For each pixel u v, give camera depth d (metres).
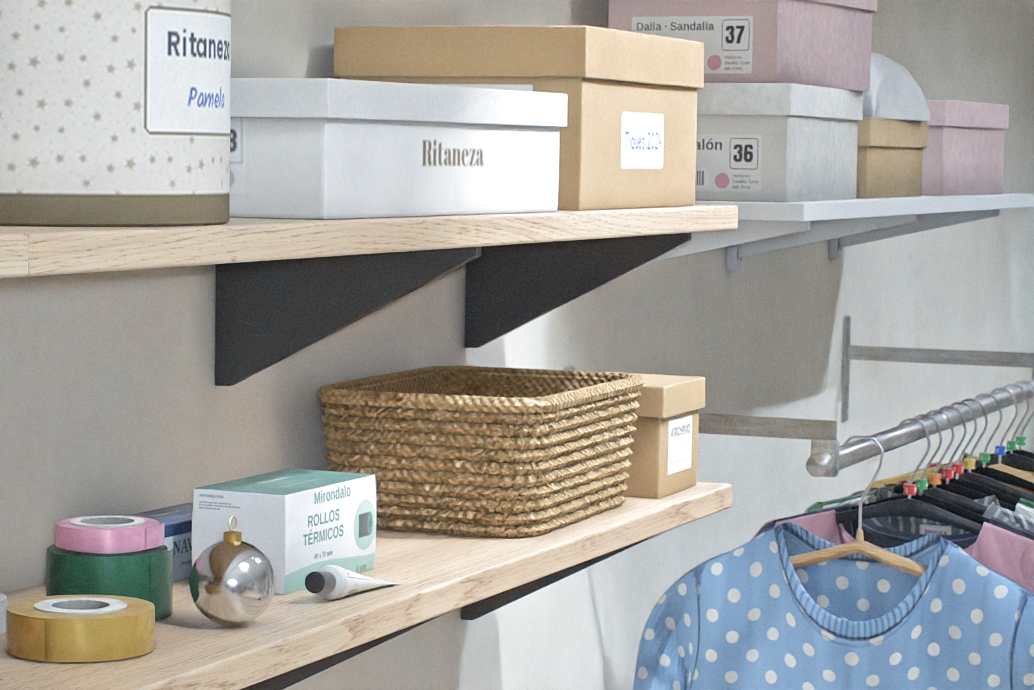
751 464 3.646
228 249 1.712
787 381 3.785
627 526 2.417
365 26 2.371
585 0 3.006
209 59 1.702
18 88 1.628
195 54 1.687
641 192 2.463
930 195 3.580
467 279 2.726
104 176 1.645
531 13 2.862
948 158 3.594
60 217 1.637
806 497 3.897
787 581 3.054
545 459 2.293
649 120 2.476
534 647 2.945
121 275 2.110
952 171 3.615
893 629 3.004
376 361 2.545
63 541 1.853
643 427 2.567
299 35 2.372
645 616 3.275
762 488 3.697
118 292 2.107
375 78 2.375
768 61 2.885
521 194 2.188
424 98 2.011
